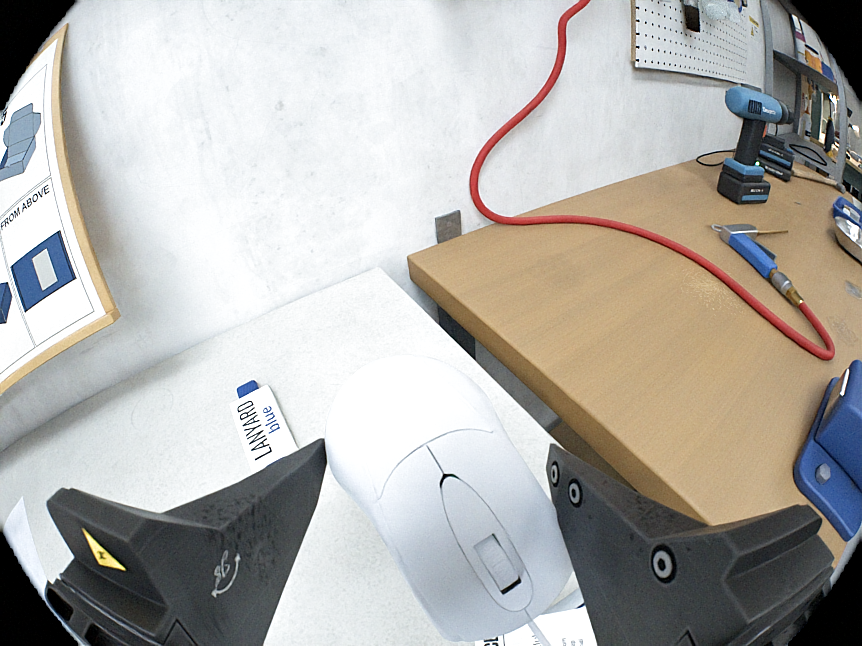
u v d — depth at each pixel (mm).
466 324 444
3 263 185
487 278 462
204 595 54
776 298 381
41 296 217
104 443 306
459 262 495
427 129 443
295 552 93
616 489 84
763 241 489
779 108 469
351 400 113
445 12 364
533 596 95
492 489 98
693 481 238
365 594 209
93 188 272
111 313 249
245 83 309
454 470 97
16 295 201
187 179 328
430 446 99
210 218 363
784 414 259
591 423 305
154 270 353
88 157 253
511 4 392
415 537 92
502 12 394
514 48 433
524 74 464
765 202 599
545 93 471
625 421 290
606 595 73
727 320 363
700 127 772
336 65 346
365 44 347
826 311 348
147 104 265
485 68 432
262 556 77
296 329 421
